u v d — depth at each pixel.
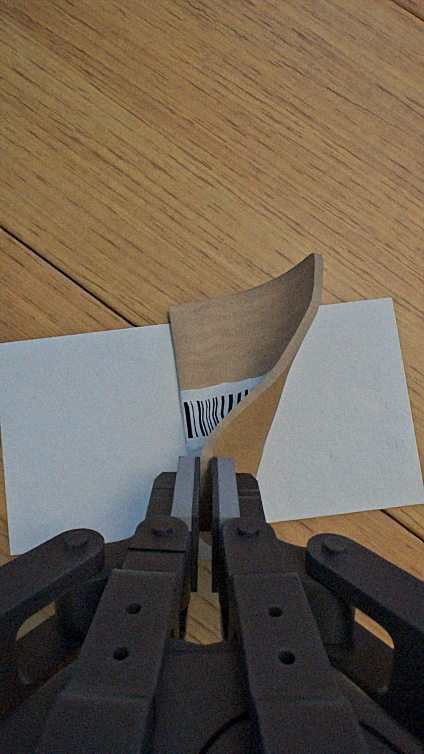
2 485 0.204
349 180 0.219
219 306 0.203
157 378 0.208
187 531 0.108
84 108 0.223
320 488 0.203
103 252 0.215
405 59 0.226
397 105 0.223
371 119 0.222
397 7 0.228
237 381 0.199
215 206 0.218
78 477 0.203
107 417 0.206
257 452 0.173
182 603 0.110
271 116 0.222
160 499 0.131
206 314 0.204
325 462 0.204
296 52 0.226
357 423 0.206
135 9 0.228
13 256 0.215
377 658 0.099
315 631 0.075
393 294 0.214
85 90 0.224
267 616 0.077
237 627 0.080
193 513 0.117
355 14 0.228
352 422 0.206
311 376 0.208
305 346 0.209
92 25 0.227
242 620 0.077
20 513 0.201
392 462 0.204
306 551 0.103
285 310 0.184
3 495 0.204
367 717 0.067
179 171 0.219
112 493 0.202
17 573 0.094
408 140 0.221
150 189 0.219
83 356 0.208
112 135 0.221
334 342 0.209
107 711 0.059
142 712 0.059
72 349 0.209
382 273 0.215
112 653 0.070
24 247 0.216
